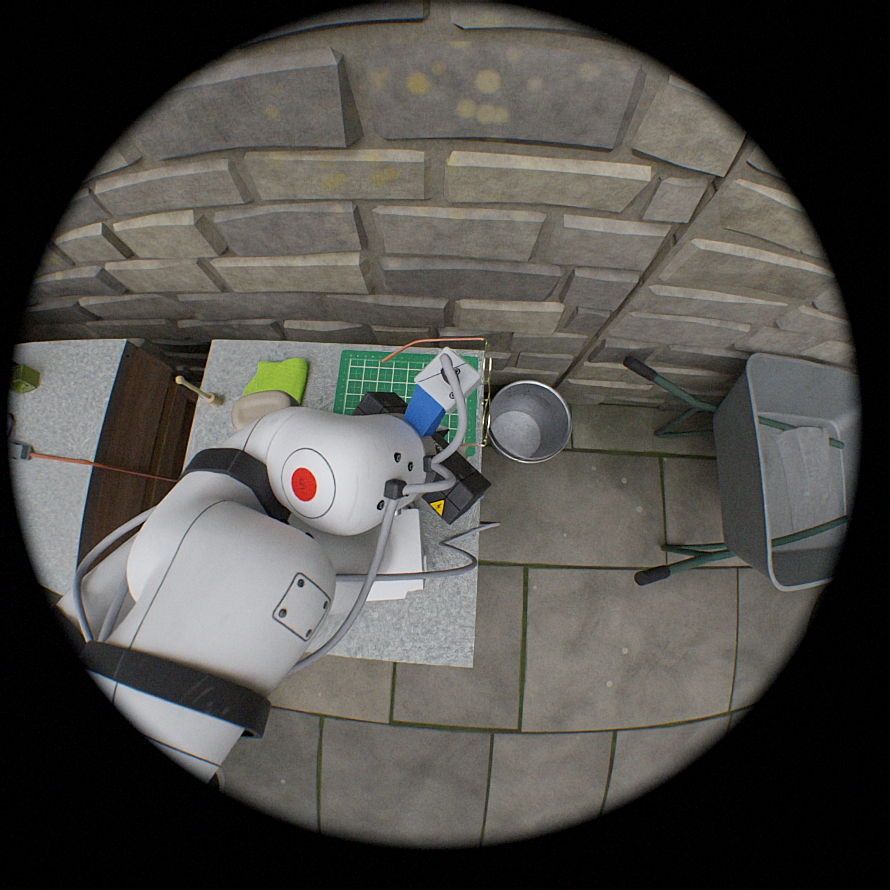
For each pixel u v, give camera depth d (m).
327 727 1.217
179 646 0.137
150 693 0.119
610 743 1.179
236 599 0.154
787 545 1.000
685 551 1.144
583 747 1.180
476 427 0.607
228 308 0.984
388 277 0.814
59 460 0.599
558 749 1.182
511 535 1.385
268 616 0.158
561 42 0.358
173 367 1.474
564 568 1.355
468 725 1.215
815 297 0.696
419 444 0.275
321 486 0.212
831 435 1.106
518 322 0.963
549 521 1.396
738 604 1.294
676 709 1.198
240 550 0.169
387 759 1.186
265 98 0.426
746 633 1.258
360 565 0.308
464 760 1.181
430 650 0.522
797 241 0.541
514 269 0.775
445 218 0.640
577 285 0.800
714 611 1.288
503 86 0.419
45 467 0.602
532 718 1.215
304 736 1.208
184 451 0.930
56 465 0.602
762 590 1.298
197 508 0.194
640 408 1.504
